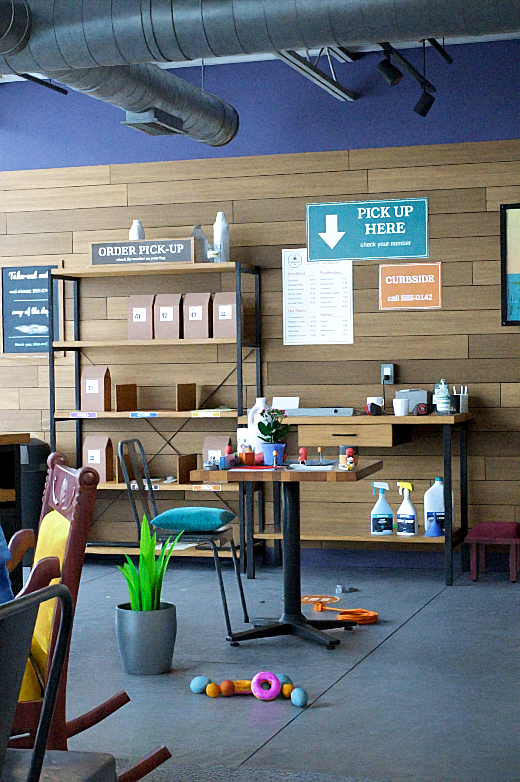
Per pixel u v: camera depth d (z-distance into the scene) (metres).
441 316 8.044
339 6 5.062
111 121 8.639
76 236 8.727
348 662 5.613
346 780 3.989
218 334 8.214
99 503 8.718
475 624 6.380
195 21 5.232
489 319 7.961
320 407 8.197
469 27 5.007
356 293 8.192
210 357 8.475
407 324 8.105
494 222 7.940
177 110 6.968
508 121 7.905
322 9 5.083
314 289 8.267
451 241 8.017
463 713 4.774
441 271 8.038
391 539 7.588
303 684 5.241
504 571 7.958
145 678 5.383
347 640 6.058
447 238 8.023
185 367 8.526
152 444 8.602
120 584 7.708
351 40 5.167
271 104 8.325
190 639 6.134
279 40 5.211
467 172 7.980
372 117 8.141
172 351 8.549
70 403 8.764
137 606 5.473
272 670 5.489
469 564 8.024
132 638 5.416
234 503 8.449
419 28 5.053
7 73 5.632
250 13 5.162
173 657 5.762
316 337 8.270
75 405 8.726
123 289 8.638
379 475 8.174
